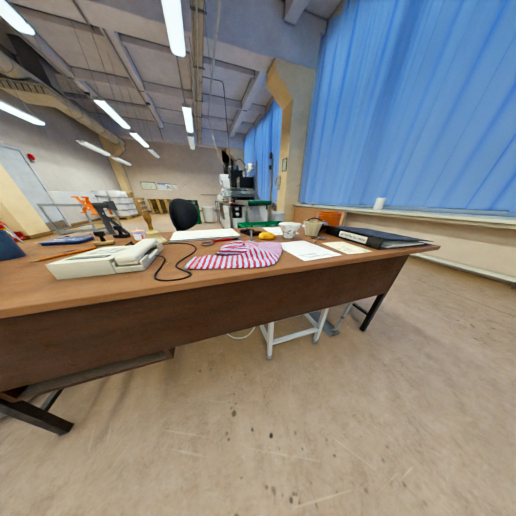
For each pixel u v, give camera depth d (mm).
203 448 518
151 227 619
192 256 500
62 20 2847
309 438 542
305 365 779
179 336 473
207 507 419
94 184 5560
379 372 751
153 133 6851
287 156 3750
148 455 503
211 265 416
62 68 3709
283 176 4084
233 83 4428
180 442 530
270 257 475
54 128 4326
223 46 2639
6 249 450
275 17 2621
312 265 450
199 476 466
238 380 712
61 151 4414
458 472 478
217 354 829
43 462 487
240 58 2863
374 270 644
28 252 519
